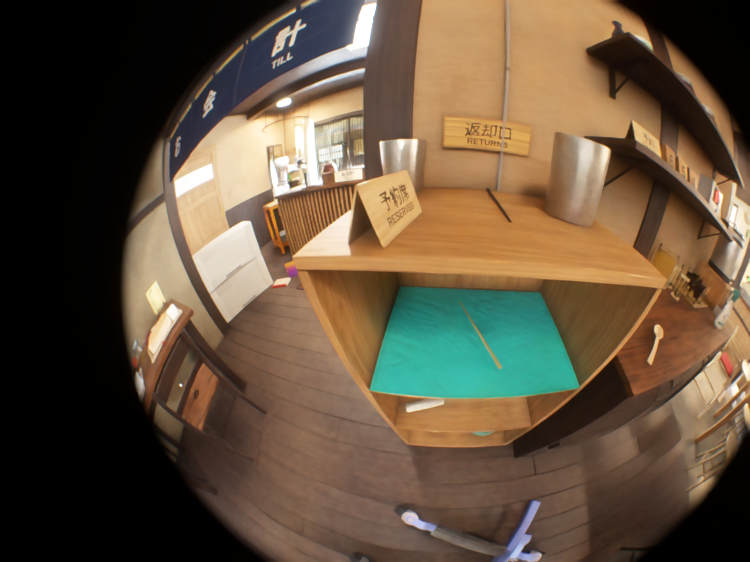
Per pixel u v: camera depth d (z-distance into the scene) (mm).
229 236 1076
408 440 761
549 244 218
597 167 230
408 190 246
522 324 520
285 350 1126
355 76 1556
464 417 597
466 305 573
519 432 646
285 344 1167
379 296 447
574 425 402
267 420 694
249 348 1052
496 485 630
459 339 476
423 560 275
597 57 172
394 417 553
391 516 472
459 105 341
